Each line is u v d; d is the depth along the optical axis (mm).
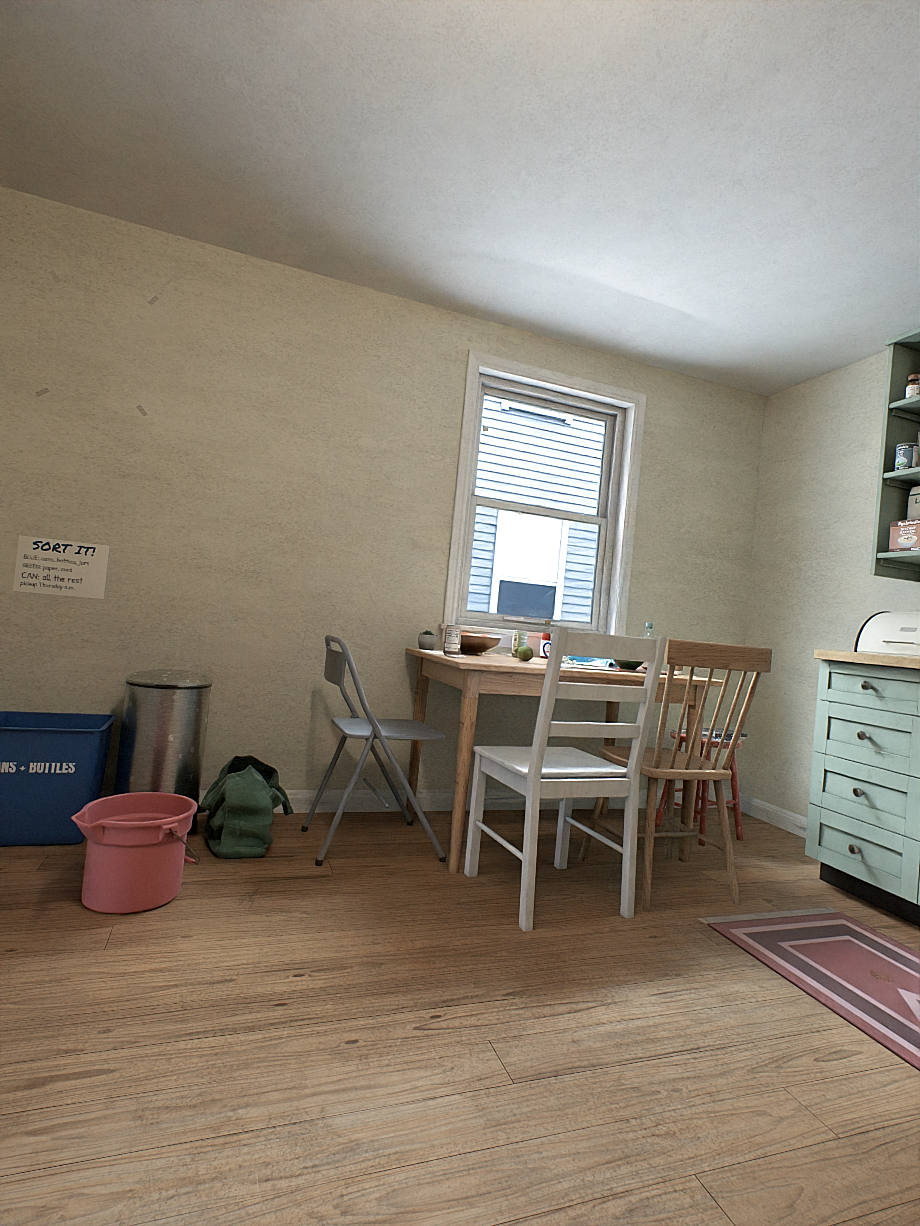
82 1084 1151
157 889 1802
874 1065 1420
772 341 2999
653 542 3396
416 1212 965
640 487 3364
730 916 2118
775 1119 1227
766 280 2512
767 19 1482
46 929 1651
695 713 2605
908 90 1631
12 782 2129
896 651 2435
